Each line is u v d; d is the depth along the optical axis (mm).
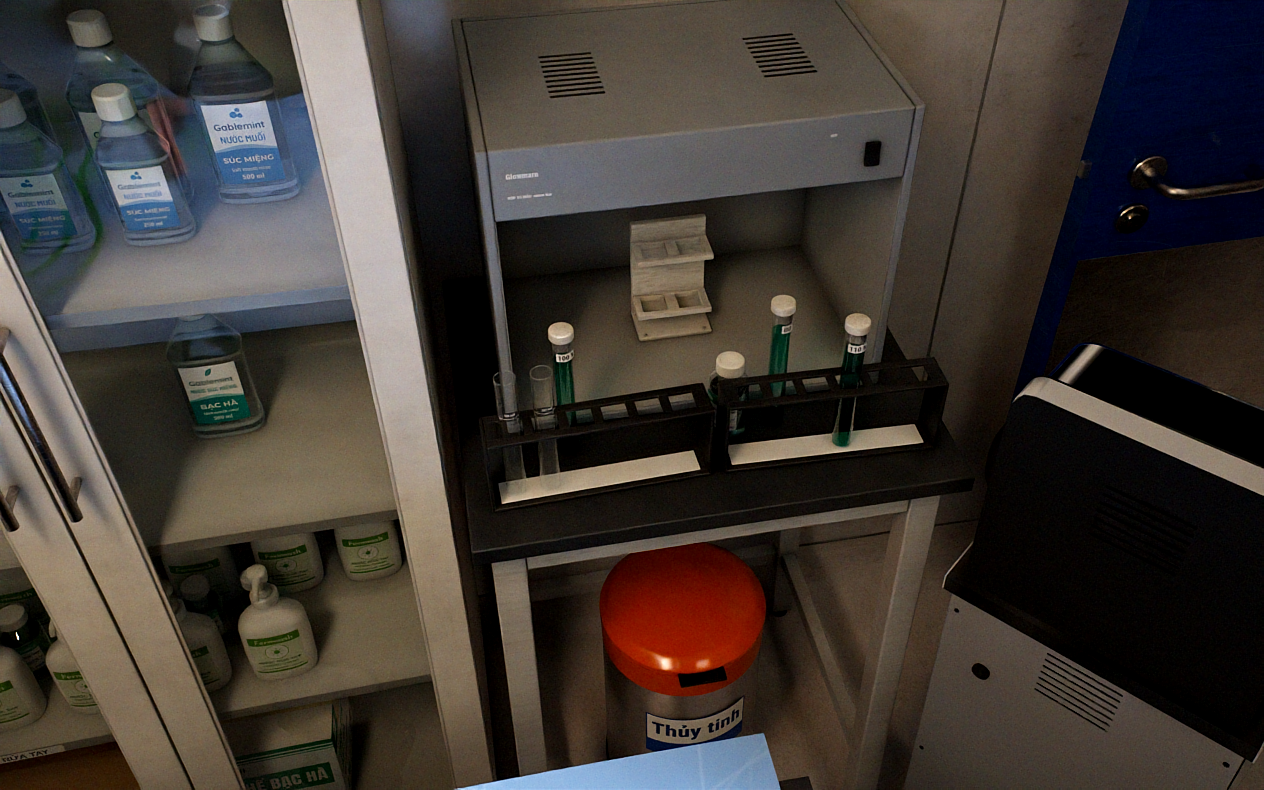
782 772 2047
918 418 1463
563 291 1627
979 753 1599
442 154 1591
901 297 1927
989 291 1958
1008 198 1837
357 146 1071
